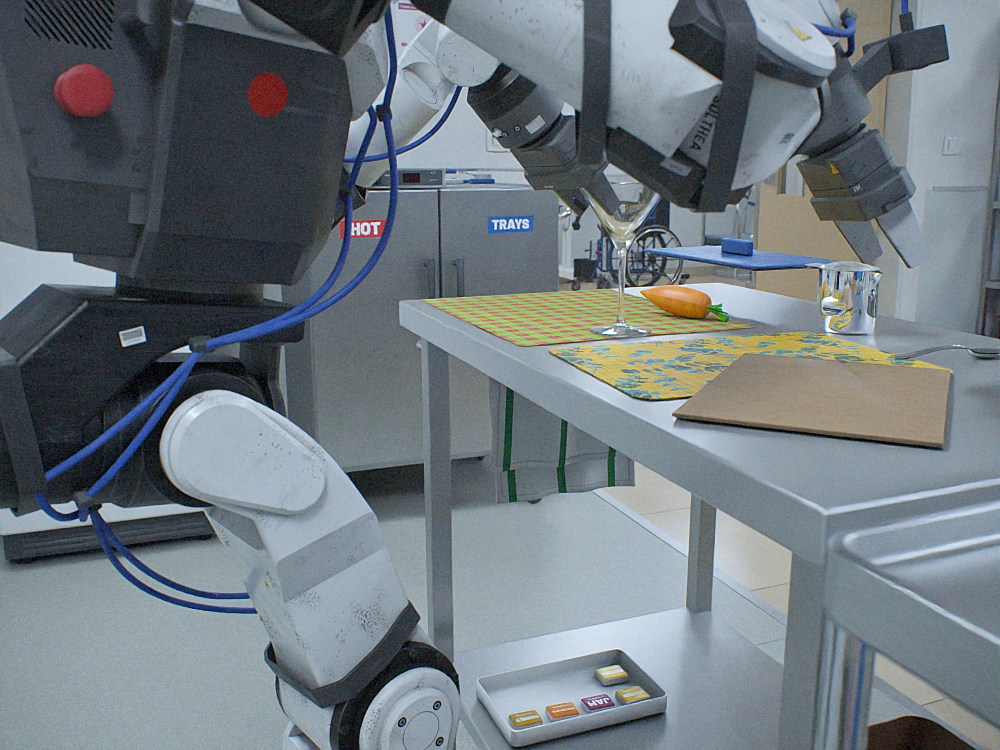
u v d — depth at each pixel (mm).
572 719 1370
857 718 444
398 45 3328
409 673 881
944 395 844
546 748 1349
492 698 1472
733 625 2311
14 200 645
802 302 1457
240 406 728
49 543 2655
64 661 2143
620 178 8947
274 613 867
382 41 721
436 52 955
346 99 722
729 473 676
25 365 644
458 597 2472
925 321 4487
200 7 608
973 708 358
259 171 682
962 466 665
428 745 892
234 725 1900
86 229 638
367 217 2712
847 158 816
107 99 596
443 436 1498
